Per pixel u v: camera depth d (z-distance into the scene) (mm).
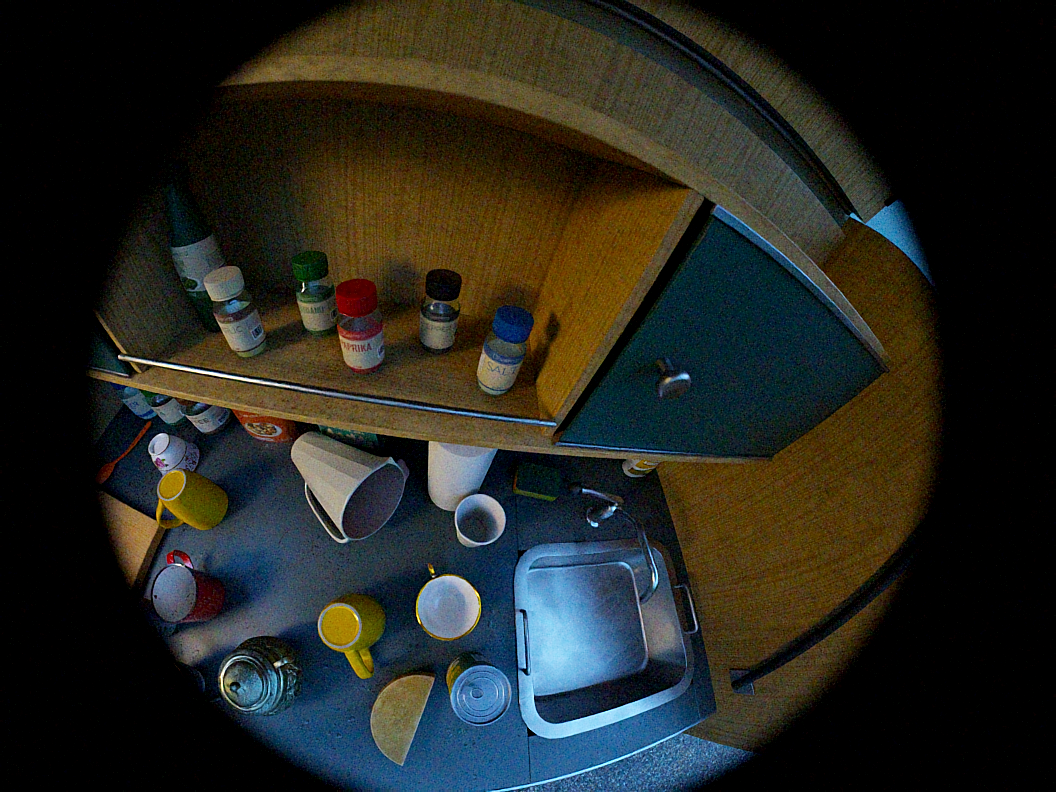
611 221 198
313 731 199
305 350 273
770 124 195
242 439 432
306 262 223
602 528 550
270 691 176
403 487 450
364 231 290
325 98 154
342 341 238
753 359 204
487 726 272
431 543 443
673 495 623
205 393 199
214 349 231
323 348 283
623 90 187
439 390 294
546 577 550
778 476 380
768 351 197
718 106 185
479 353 351
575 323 248
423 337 304
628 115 207
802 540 310
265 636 238
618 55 161
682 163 105
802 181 239
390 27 132
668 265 344
